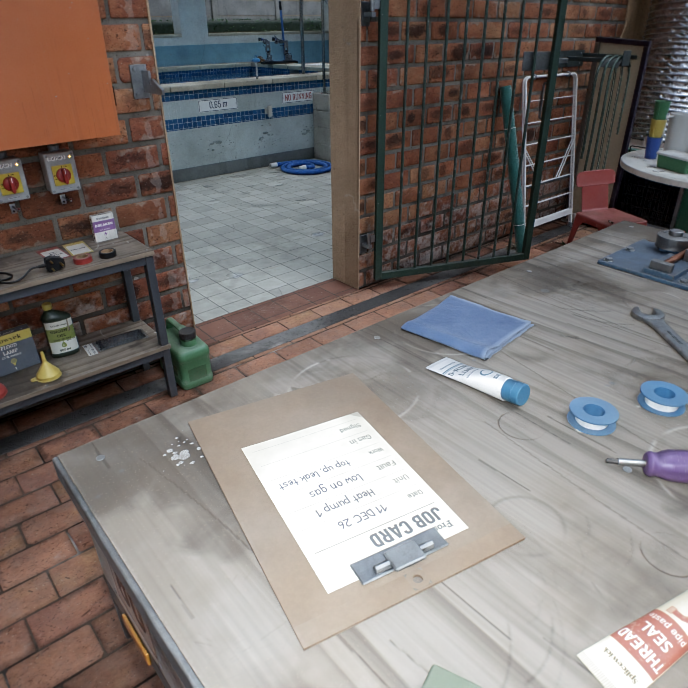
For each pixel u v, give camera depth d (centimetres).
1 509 177.4
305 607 46.1
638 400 71.2
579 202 425.6
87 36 171.6
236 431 66.2
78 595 150.3
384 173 290.1
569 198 411.8
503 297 98.4
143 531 53.5
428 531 52.6
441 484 58.4
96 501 56.9
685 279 101.6
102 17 189.8
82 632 140.9
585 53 376.2
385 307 302.0
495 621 45.2
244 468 60.7
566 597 47.0
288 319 290.5
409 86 290.9
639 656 41.1
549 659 42.3
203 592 47.7
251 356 259.2
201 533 53.3
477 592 47.5
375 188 294.6
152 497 57.4
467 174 347.3
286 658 42.6
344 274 326.9
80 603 148.2
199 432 66.1
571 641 43.5
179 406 71.1
